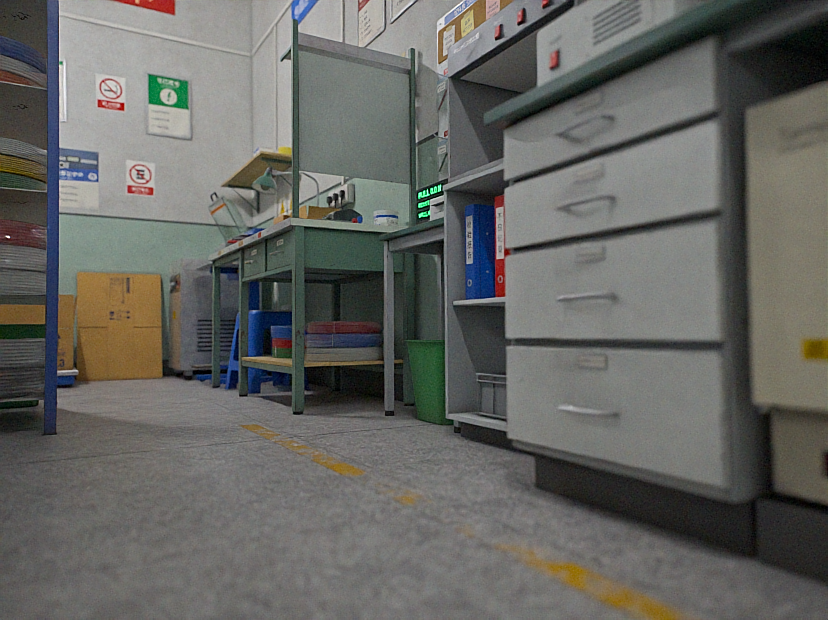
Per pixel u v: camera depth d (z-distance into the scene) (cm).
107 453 181.6
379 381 325.5
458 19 261.8
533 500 127.7
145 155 492.4
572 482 127.7
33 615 78.8
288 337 314.4
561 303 121.1
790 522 90.2
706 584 86.3
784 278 87.6
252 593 83.8
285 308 399.8
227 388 372.5
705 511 102.3
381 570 91.1
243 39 532.7
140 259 488.0
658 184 102.4
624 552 98.2
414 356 239.8
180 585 86.8
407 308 287.0
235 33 529.6
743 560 95.3
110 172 480.2
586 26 124.1
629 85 107.8
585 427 115.5
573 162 127.0
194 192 509.0
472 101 209.3
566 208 119.2
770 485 96.7
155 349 477.6
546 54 134.0
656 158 102.8
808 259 84.9
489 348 210.3
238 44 530.5
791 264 86.8
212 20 520.9
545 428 124.6
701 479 95.3
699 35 96.7
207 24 518.9
